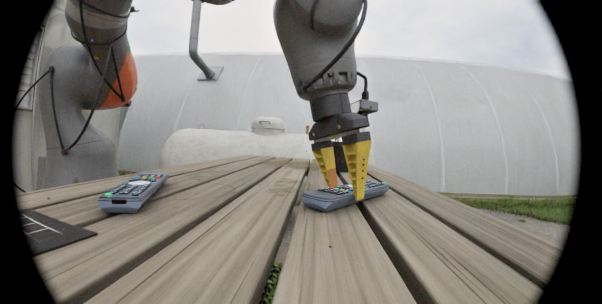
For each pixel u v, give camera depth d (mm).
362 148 328
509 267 176
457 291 148
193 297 134
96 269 147
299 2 297
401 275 202
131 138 4593
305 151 2287
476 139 4143
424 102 4523
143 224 241
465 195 3983
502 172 3971
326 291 150
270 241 224
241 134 2481
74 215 240
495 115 4317
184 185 455
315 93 365
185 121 4607
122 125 4713
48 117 493
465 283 157
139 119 4702
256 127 2481
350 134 345
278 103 4662
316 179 620
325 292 149
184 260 177
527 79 5012
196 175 583
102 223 230
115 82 567
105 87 559
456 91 4670
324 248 215
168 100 4844
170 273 157
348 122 327
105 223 231
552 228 2472
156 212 284
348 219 302
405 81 4884
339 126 343
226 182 513
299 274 169
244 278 160
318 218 300
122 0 438
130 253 177
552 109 4348
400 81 4886
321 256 199
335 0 298
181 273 158
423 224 292
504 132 4153
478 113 4353
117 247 184
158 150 4493
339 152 804
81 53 518
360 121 324
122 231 217
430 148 4152
